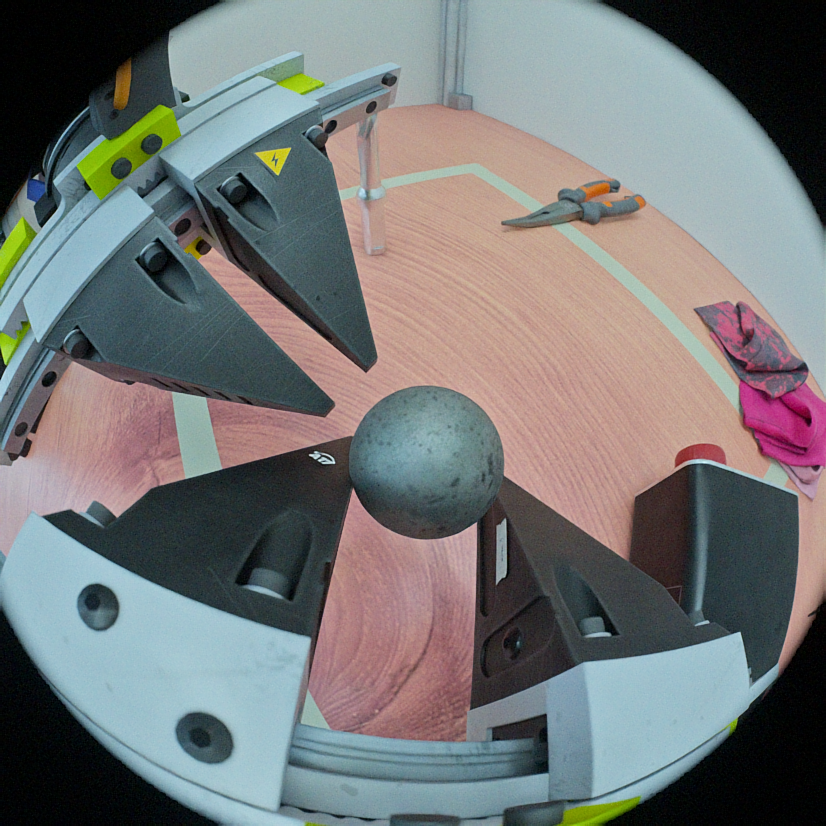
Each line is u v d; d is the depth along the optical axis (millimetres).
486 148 447
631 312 269
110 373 75
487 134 489
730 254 313
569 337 251
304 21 337
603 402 223
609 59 275
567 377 233
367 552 178
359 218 329
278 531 51
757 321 250
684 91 216
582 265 297
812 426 160
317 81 85
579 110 392
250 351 76
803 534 160
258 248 74
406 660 150
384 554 177
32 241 52
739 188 246
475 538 181
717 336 255
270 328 254
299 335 250
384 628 158
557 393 226
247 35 315
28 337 58
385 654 151
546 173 408
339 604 164
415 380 230
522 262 294
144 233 61
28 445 196
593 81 331
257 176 71
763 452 194
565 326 256
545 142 490
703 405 223
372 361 89
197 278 69
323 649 152
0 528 155
